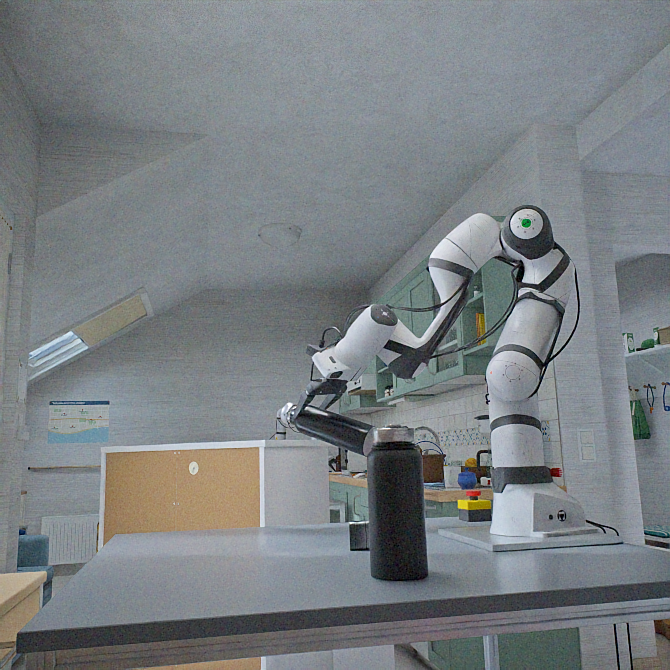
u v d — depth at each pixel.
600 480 3.003
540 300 1.414
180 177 3.584
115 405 5.984
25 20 2.412
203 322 6.279
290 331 6.430
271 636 0.816
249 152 3.514
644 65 2.810
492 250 1.501
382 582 0.977
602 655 2.856
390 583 0.968
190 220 4.307
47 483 5.754
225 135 3.320
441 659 2.852
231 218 4.485
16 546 2.777
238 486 2.127
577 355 3.096
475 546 1.310
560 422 3.023
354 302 6.614
